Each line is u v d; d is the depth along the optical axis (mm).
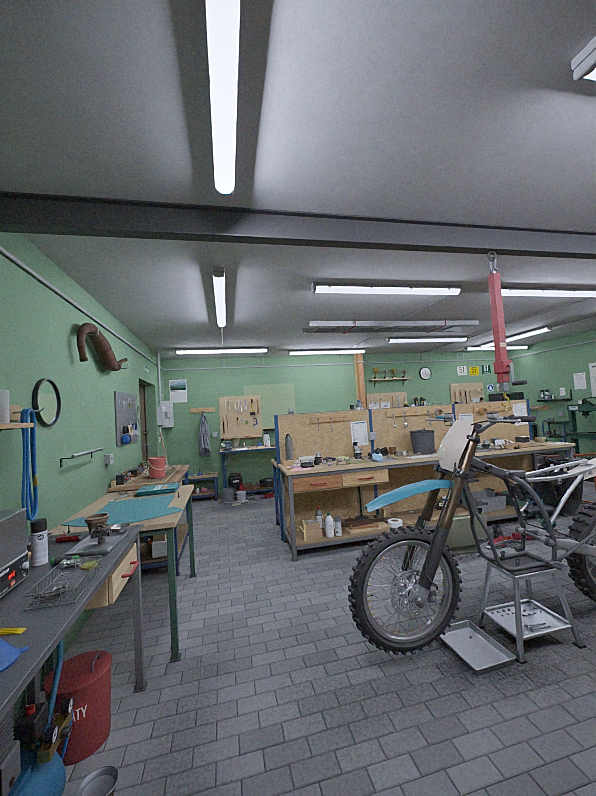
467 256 2657
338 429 4163
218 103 1151
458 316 4501
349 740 1517
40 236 2011
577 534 2212
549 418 6852
